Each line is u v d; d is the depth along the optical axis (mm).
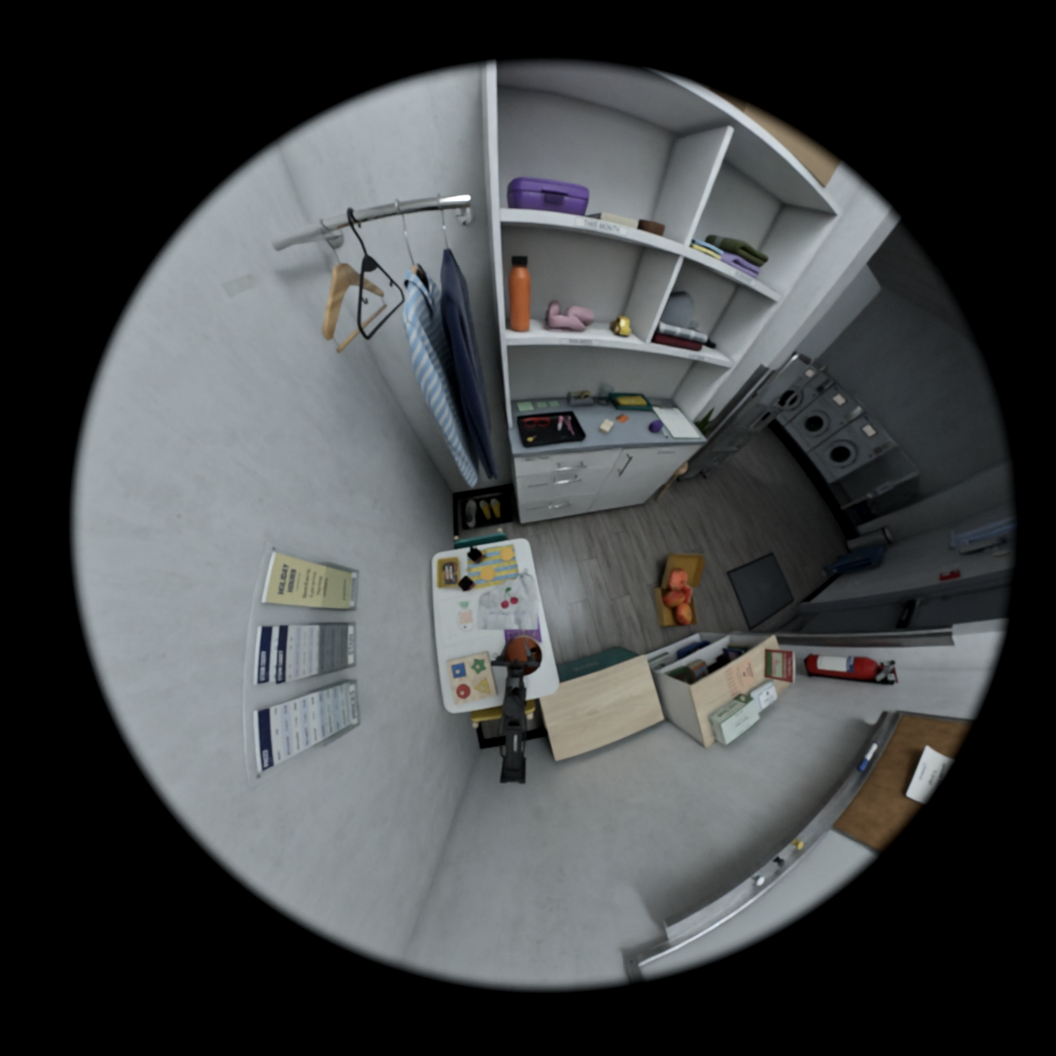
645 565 1599
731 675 708
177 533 118
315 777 189
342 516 467
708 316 677
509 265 476
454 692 738
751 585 1568
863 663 430
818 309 460
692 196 235
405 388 794
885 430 1485
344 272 253
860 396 1722
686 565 1422
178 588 111
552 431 904
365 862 157
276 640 227
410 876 202
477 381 486
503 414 1078
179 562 117
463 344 352
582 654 1295
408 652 634
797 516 2018
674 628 1395
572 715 839
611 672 935
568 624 1375
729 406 1079
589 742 784
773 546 1781
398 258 381
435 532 1145
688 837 280
